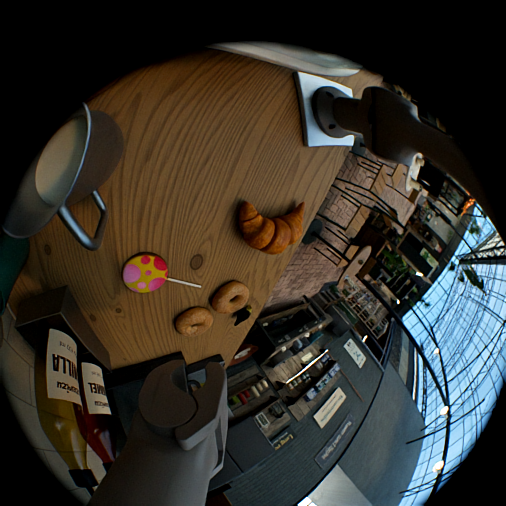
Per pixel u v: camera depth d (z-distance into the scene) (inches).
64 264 3.86
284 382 98.27
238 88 2.18
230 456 13.46
